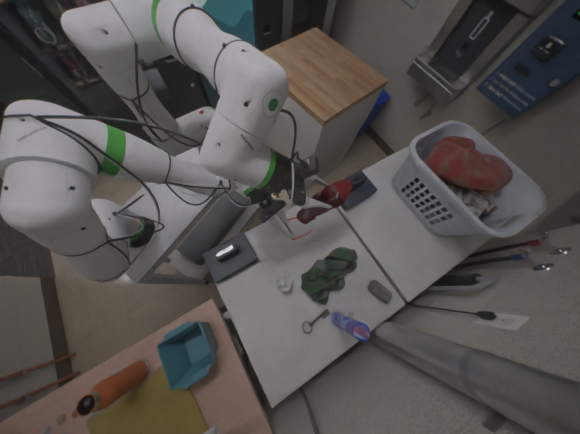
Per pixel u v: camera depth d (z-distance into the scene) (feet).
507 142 4.343
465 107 4.691
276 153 1.388
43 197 0.994
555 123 3.659
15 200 0.946
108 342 4.817
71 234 1.156
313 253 2.823
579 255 2.092
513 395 1.033
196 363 2.286
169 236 2.893
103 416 2.119
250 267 2.708
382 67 5.955
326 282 2.466
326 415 2.045
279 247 2.828
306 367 2.330
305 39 4.589
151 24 1.430
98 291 5.206
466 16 3.925
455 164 2.371
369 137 7.600
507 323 1.795
